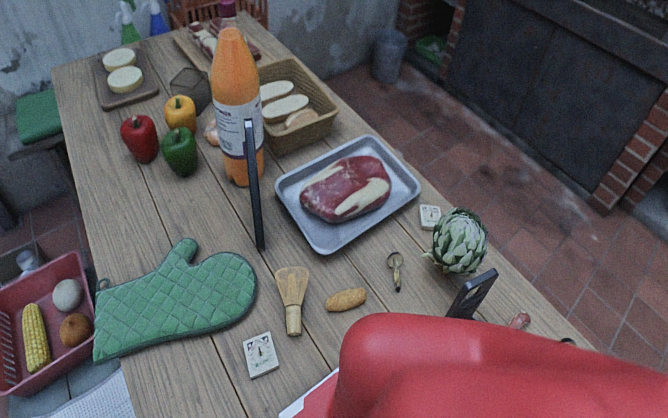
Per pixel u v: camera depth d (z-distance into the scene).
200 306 0.590
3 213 1.485
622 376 0.138
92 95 0.974
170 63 1.108
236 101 0.659
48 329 0.851
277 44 1.236
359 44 2.603
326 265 0.697
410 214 0.798
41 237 1.538
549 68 1.926
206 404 0.522
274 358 0.565
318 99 0.973
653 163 1.781
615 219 1.937
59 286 0.848
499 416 0.106
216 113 0.693
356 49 2.610
